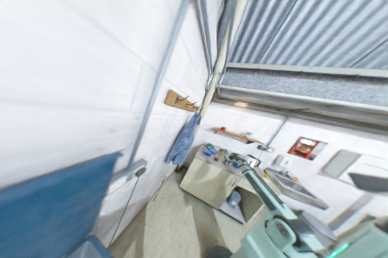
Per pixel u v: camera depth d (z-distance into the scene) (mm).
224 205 1064
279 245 396
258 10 573
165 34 255
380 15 437
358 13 452
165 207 958
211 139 1485
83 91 167
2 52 99
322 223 967
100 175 219
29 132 138
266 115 1203
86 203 226
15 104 119
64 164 193
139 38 205
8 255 143
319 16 503
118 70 199
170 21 250
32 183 123
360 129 907
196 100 794
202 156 1072
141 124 314
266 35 626
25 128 133
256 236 426
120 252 616
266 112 1201
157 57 267
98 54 162
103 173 224
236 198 1038
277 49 637
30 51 111
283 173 1136
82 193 201
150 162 566
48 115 146
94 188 224
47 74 128
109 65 182
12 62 106
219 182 983
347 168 882
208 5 354
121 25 170
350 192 979
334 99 658
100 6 140
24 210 132
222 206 1045
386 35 460
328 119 972
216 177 991
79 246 279
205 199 1053
